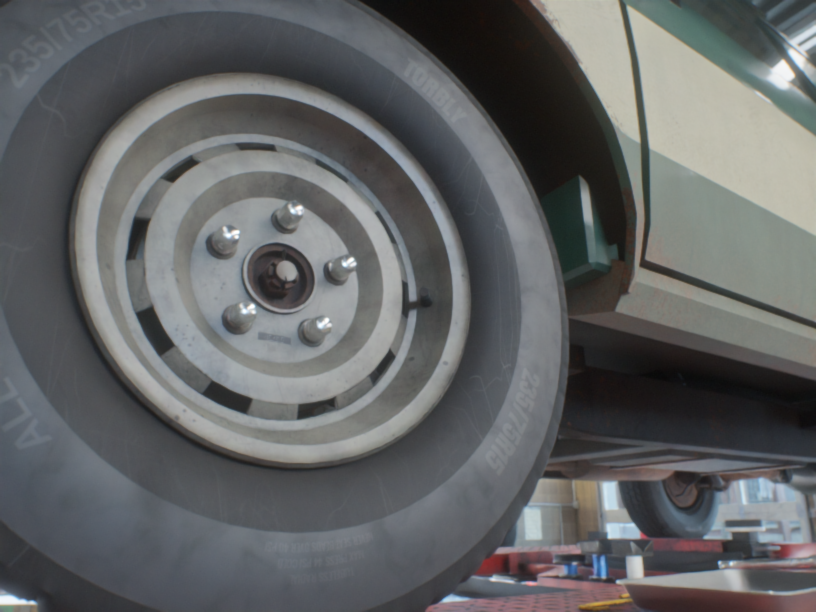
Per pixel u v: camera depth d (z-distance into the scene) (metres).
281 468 0.519
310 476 0.523
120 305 0.531
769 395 1.936
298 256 0.662
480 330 0.673
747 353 1.058
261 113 0.652
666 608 0.673
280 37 0.626
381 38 0.698
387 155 0.698
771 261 1.009
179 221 0.575
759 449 1.632
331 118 0.673
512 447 0.620
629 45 0.937
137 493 0.422
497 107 0.939
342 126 0.682
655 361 1.578
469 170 0.718
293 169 0.663
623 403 1.373
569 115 0.867
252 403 0.564
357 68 0.673
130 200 0.564
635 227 0.809
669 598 0.667
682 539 1.926
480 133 0.742
